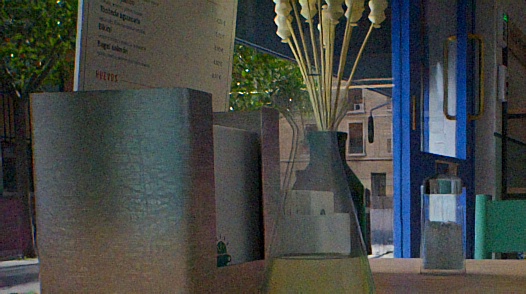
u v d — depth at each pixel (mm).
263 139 540
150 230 460
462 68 3700
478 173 3890
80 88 564
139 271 464
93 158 464
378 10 767
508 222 1271
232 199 532
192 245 459
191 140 455
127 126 457
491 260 942
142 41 623
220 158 516
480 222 1270
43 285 481
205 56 711
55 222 474
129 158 458
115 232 465
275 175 559
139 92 453
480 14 3813
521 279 723
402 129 2886
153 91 450
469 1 3723
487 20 3807
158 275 461
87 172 466
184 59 680
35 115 470
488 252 1267
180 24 667
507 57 3957
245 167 548
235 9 747
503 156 4001
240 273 513
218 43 728
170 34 656
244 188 548
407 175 2899
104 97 458
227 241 527
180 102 448
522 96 4551
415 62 2948
